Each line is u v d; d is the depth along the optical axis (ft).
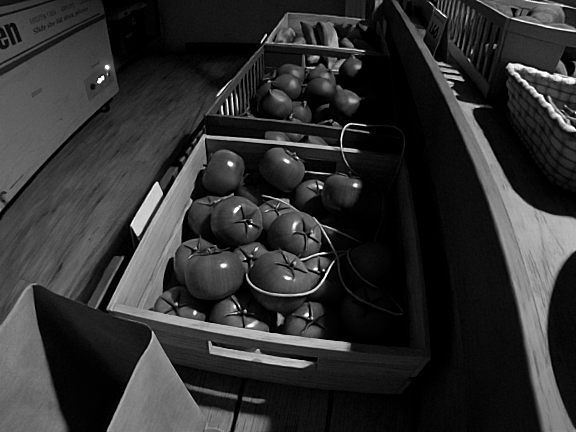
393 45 2.811
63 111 5.092
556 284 0.676
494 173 0.976
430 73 1.327
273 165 1.522
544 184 0.951
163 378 0.701
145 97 7.200
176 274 1.351
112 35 7.212
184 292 1.217
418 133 1.747
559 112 1.014
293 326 1.145
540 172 0.987
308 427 1.064
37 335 0.727
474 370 0.648
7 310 3.403
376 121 1.992
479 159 0.860
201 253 1.195
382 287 1.381
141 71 8.372
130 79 8.013
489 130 1.171
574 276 0.690
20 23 3.748
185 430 0.880
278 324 1.308
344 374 1.046
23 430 0.681
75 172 5.296
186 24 8.718
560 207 0.874
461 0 1.568
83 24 4.981
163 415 0.723
